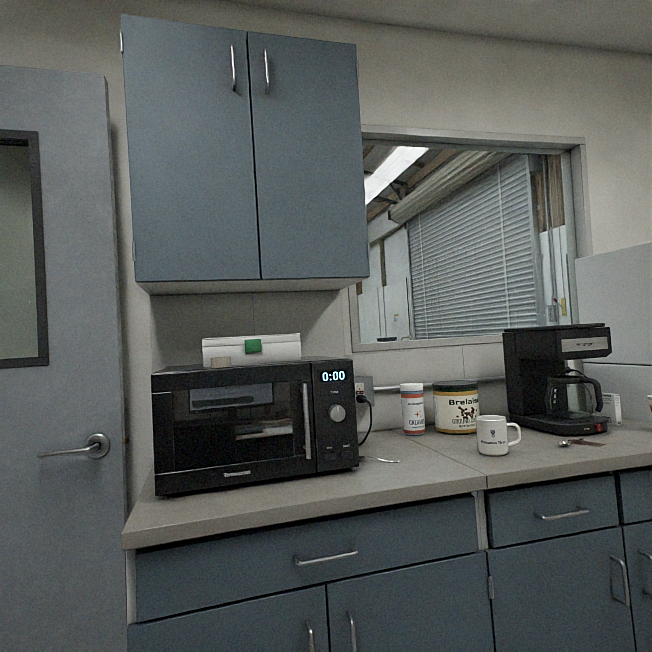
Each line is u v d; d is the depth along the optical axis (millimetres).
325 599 993
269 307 1574
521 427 1572
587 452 1228
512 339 1596
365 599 1015
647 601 1210
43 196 1261
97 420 1263
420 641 1044
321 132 1322
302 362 1162
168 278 1191
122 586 1258
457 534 1081
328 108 1331
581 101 1972
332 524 1004
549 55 1940
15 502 1211
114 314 1286
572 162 1995
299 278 1290
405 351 1701
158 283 1215
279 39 1303
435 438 1477
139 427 1451
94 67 1473
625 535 1204
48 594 1219
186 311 1502
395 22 1744
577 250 1987
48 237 1259
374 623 1018
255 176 1278
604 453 1212
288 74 1305
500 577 1105
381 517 1035
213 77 1249
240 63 1270
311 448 1125
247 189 1257
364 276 1335
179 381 1053
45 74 1279
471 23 1780
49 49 1443
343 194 1330
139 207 1182
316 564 991
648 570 1216
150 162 1195
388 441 1471
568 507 1165
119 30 1499
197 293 1493
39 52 1435
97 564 1247
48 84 1279
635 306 1612
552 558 1145
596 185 1972
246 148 1262
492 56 1867
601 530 1188
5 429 1214
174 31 1229
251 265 1249
